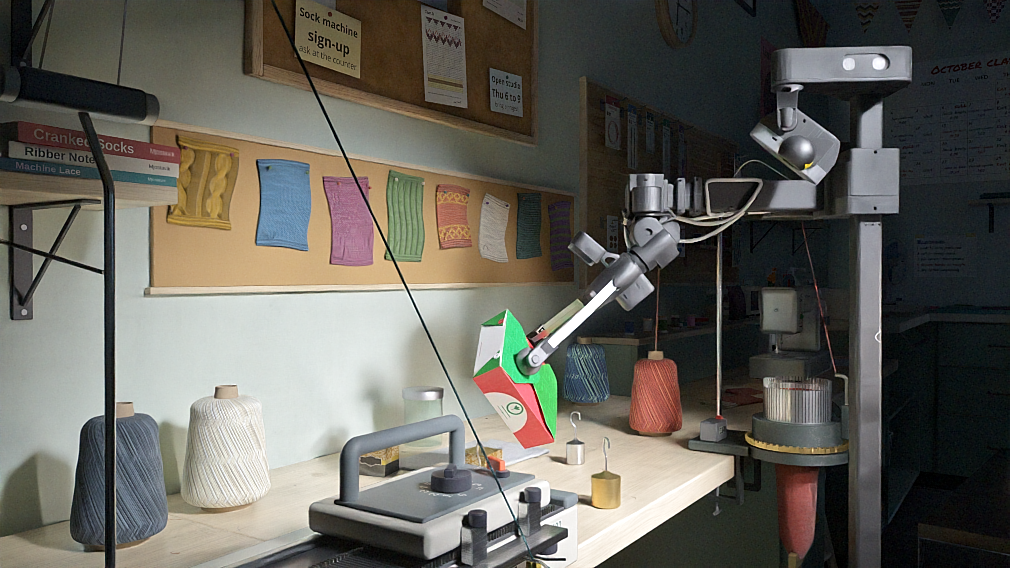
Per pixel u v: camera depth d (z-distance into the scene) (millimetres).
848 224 4917
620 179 2484
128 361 1163
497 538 782
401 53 1634
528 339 1255
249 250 1326
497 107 1907
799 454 1376
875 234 1192
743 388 2228
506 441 1579
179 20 1230
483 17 1873
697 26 3078
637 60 2623
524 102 2023
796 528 1430
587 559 987
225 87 1300
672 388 1621
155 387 1199
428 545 692
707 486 1342
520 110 1991
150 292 1175
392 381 1638
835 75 1121
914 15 4642
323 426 1480
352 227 1518
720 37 3299
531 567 751
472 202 1845
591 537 1002
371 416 1587
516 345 1173
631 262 1171
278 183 1367
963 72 4561
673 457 1440
